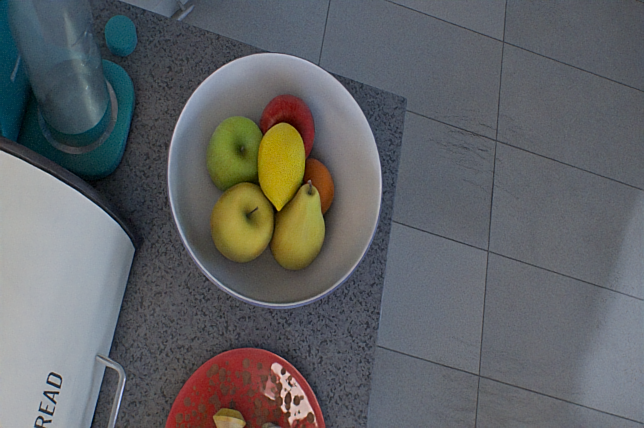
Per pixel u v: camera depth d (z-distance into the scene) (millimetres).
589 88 2189
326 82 852
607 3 2313
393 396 1760
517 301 1913
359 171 856
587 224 2036
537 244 1980
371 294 874
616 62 2244
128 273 806
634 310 1982
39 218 666
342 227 847
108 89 827
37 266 660
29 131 822
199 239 795
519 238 1974
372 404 1742
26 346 644
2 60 731
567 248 1997
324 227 800
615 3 2320
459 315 1864
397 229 1902
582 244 2012
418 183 1959
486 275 1918
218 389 790
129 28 894
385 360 1784
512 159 2049
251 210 779
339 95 852
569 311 1937
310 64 845
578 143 2116
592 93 2186
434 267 1891
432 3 2160
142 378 786
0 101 743
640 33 2303
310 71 851
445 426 1765
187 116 801
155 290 819
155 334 803
